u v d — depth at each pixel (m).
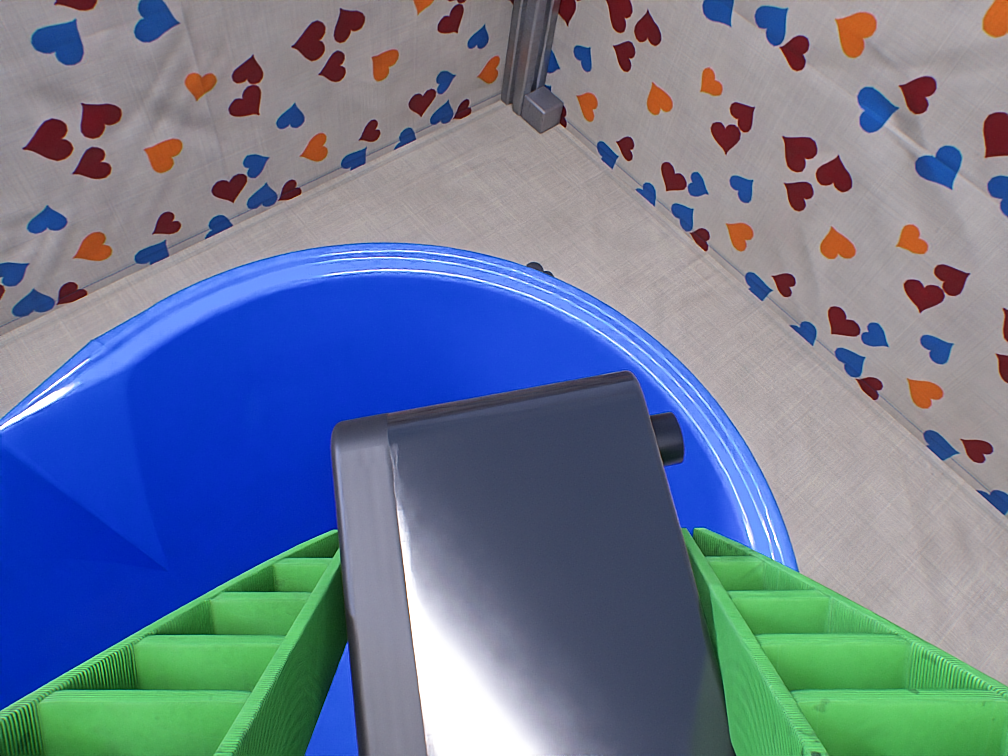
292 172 0.633
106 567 0.297
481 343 0.331
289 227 0.639
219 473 0.353
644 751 0.093
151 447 0.299
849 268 0.569
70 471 0.277
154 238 0.586
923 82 0.457
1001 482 0.563
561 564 0.103
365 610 0.101
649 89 0.631
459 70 0.680
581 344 0.303
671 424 0.118
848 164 0.525
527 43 0.675
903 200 0.507
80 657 0.281
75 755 0.079
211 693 0.079
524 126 0.736
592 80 0.678
